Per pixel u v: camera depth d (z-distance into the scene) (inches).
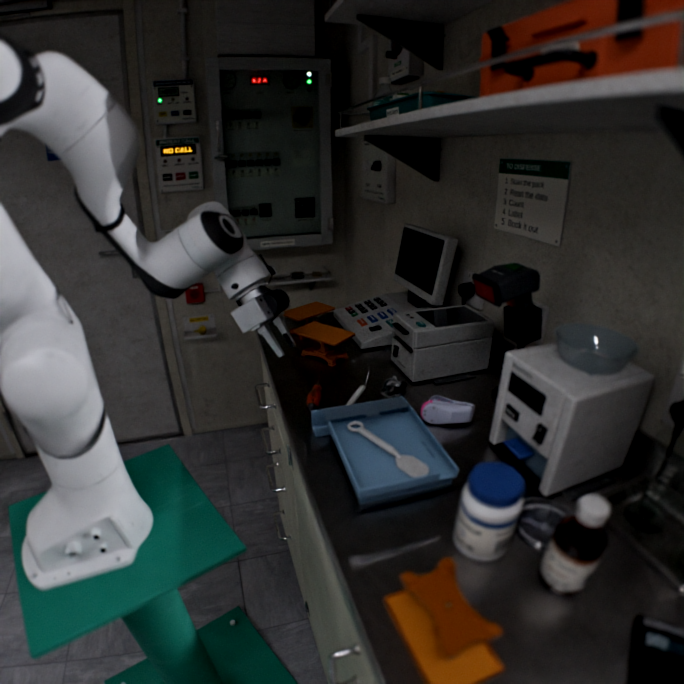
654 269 21.83
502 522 17.03
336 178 74.18
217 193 63.72
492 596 16.51
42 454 19.43
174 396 81.40
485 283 26.06
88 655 41.55
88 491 20.74
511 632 14.84
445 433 27.90
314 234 71.33
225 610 49.53
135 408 79.80
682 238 19.76
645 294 22.69
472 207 38.93
